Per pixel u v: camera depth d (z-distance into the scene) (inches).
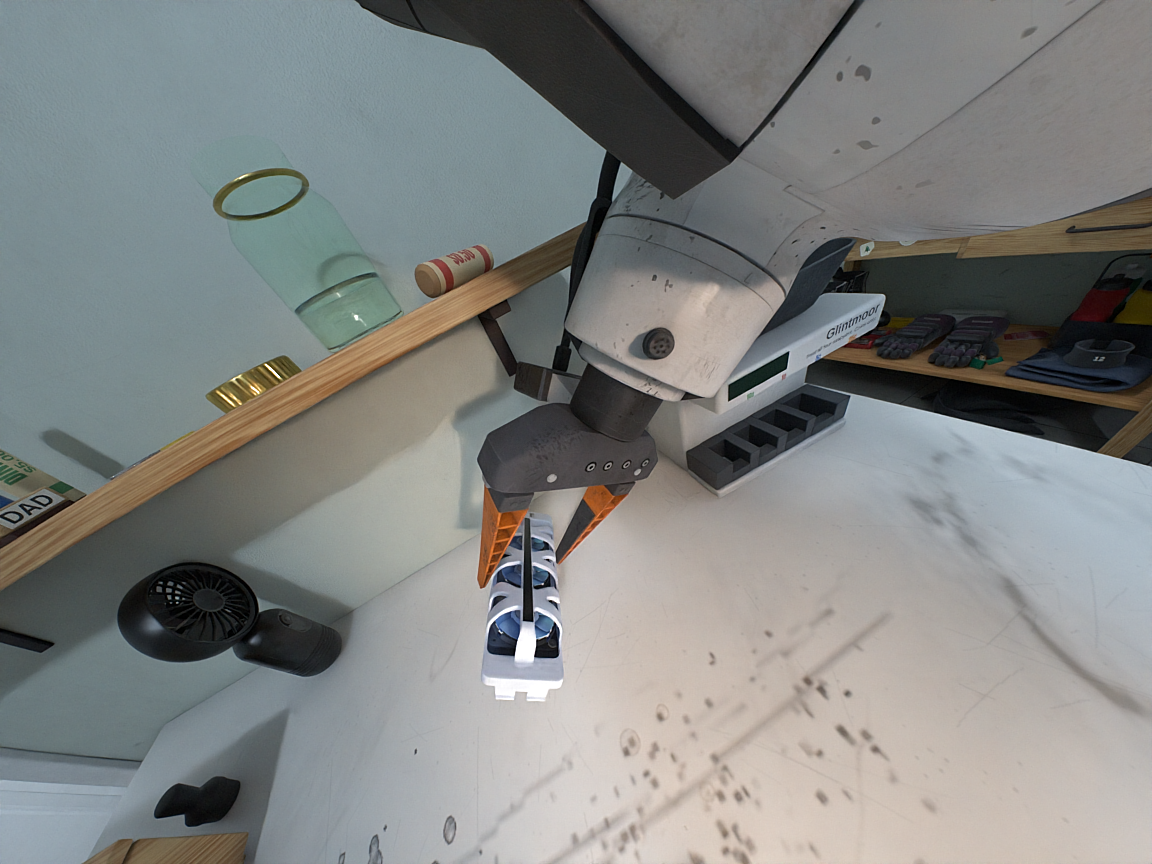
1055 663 5.65
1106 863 3.97
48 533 5.45
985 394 40.62
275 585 13.16
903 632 7.00
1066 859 4.15
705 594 9.52
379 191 8.23
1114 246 24.84
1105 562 6.34
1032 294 39.66
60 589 9.78
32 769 12.29
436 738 9.34
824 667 7.13
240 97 6.44
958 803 4.98
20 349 6.87
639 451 6.85
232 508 10.85
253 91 6.48
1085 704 5.13
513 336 11.79
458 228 9.38
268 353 9.05
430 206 8.83
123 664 12.10
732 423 12.68
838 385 58.16
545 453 5.20
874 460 10.58
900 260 50.25
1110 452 30.88
